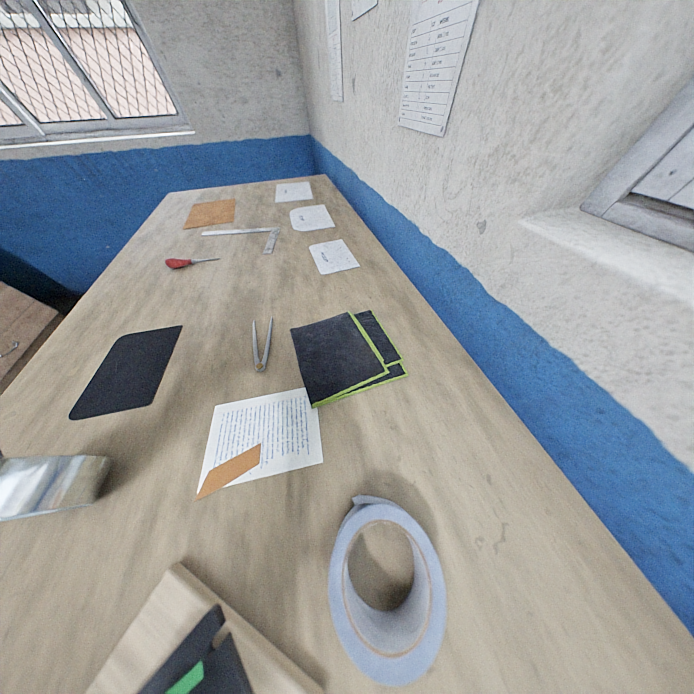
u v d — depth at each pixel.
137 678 0.153
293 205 0.791
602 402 0.219
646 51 0.151
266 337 0.379
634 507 0.216
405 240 0.531
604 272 0.193
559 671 0.159
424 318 0.397
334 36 0.621
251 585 0.191
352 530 0.179
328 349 0.347
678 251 0.197
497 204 0.274
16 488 0.167
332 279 0.485
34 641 0.175
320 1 0.663
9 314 1.290
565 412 0.258
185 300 0.453
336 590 0.158
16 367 1.279
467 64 0.265
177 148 1.274
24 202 1.274
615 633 0.168
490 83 0.245
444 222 0.378
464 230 0.338
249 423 0.282
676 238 0.200
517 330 0.293
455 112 0.299
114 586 0.193
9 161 1.135
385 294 0.445
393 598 0.183
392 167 0.501
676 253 0.195
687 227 0.193
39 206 1.307
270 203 0.812
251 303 0.440
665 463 0.186
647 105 0.183
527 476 0.236
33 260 1.521
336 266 0.516
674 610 0.206
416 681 0.158
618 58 0.156
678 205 0.201
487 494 0.227
